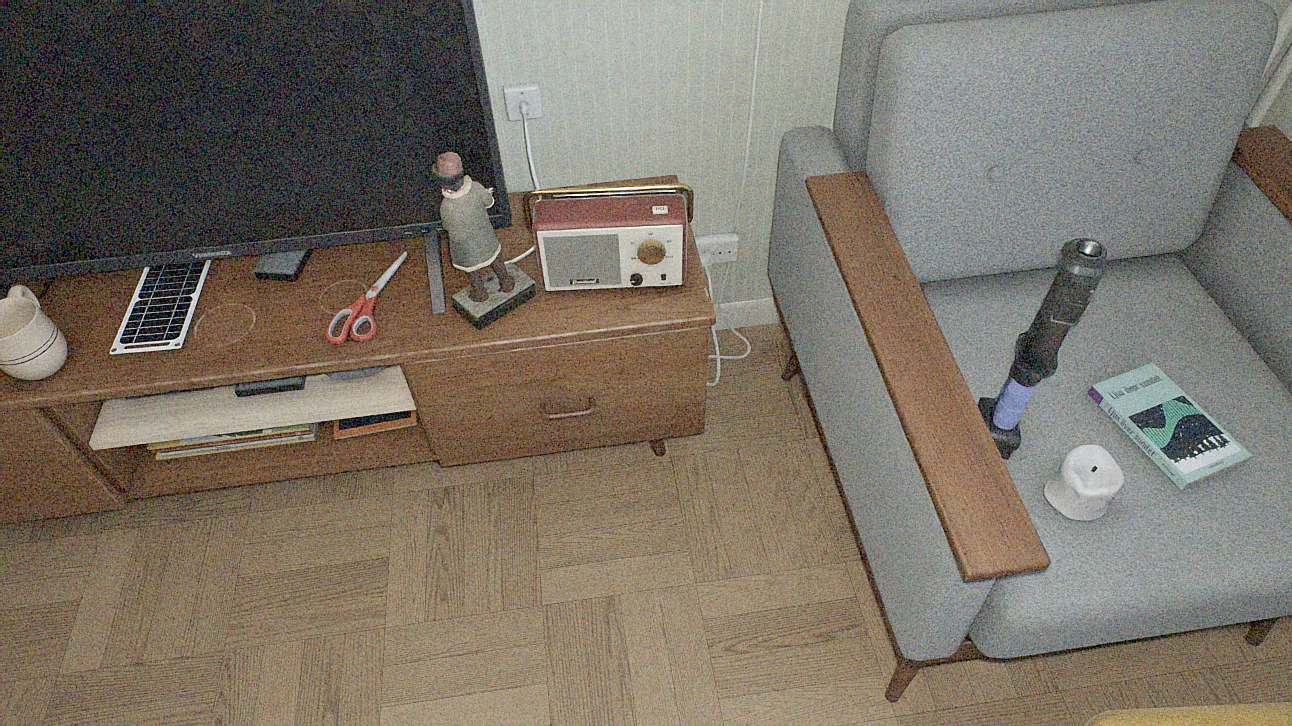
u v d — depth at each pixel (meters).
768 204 1.644
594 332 1.285
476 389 1.352
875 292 1.111
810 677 1.383
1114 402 1.180
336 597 1.497
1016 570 0.876
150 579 1.530
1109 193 1.269
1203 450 1.124
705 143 1.517
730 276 1.778
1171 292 1.340
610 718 1.350
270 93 1.119
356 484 1.650
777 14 1.350
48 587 1.525
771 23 1.360
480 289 1.272
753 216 1.662
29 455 1.322
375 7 1.053
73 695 1.397
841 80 1.317
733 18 1.344
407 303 1.332
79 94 1.084
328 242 1.312
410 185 1.258
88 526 1.605
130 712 1.376
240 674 1.412
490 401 1.380
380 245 1.424
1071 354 1.262
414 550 1.553
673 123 1.476
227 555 1.557
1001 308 1.327
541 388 1.373
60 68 1.056
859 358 1.131
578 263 1.282
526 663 1.411
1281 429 1.164
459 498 1.623
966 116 1.166
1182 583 1.029
